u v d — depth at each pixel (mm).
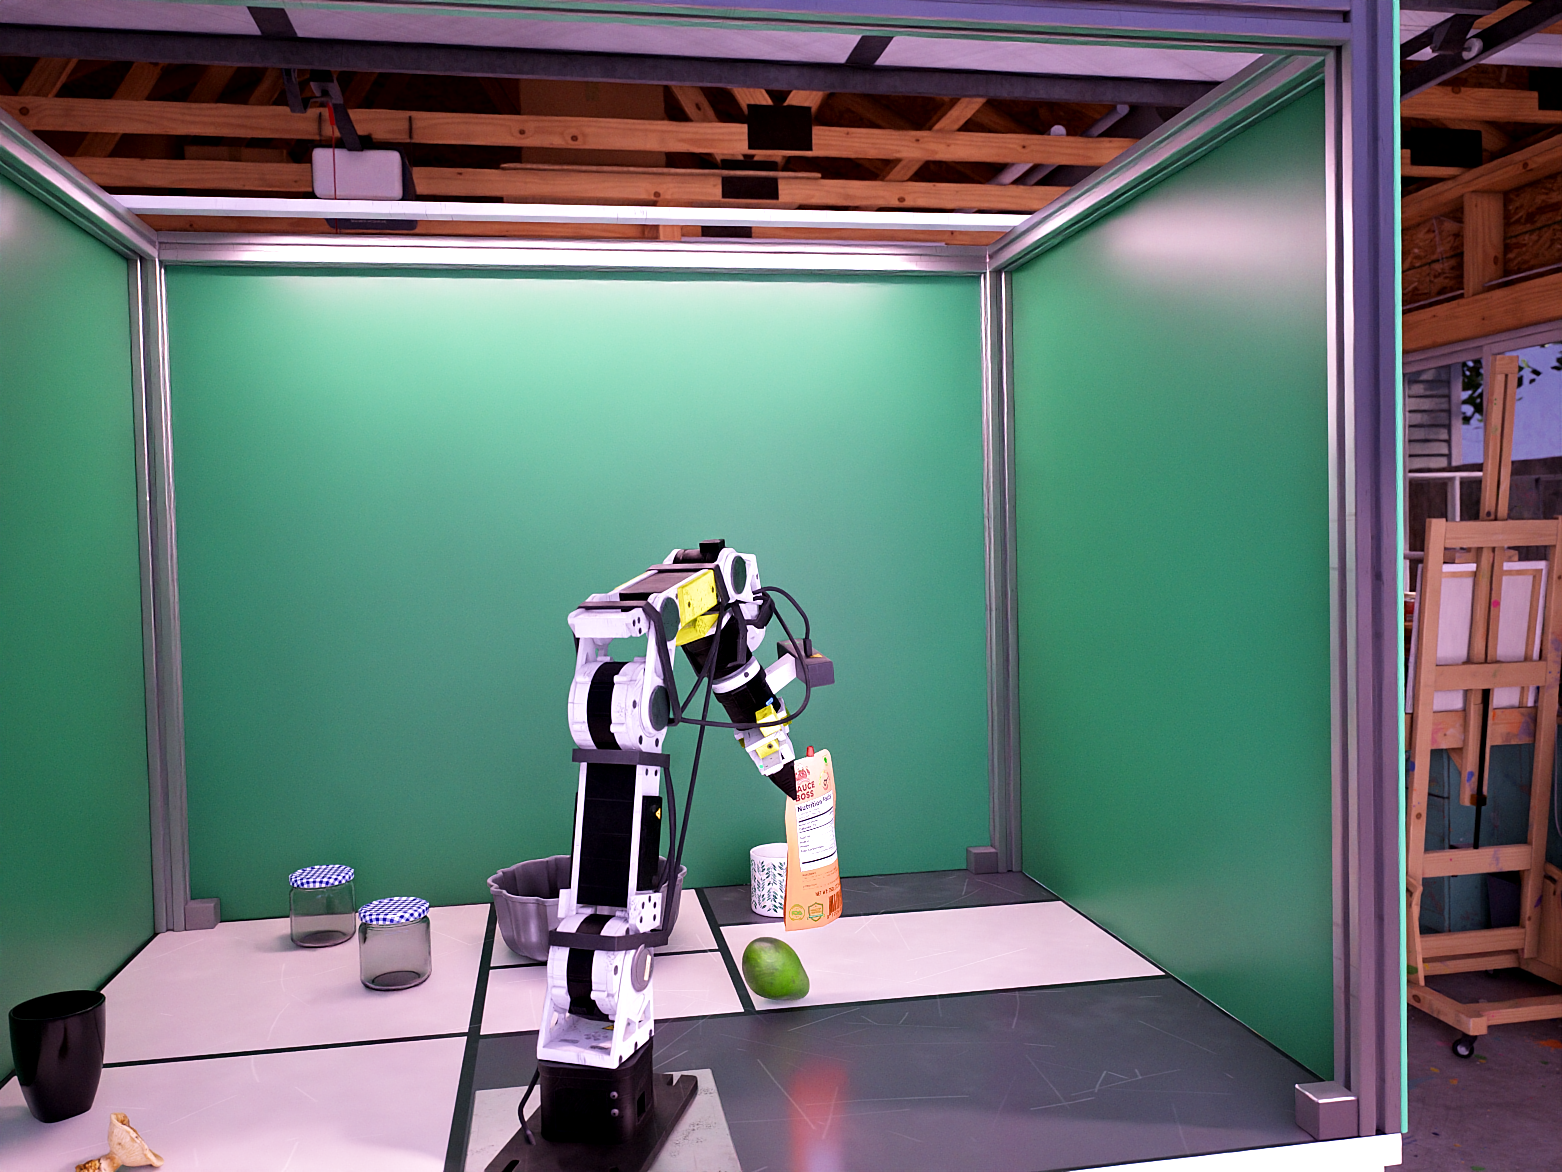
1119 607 1656
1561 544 3547
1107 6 1056
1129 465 1616
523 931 1602
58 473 1508
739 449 1976
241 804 1863
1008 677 2028
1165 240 1505
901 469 2022
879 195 4956
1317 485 1220
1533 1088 3152
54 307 1511
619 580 1950
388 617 1892
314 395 1865
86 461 1600
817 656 1400
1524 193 4614
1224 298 1378
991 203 5042
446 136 4062
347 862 1892
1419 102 4025
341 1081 1289
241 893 1867
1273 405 1291
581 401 1932
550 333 1921
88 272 1626
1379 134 1093
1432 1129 2950
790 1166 1091
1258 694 1334
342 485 1875
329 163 3736
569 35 2657
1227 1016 1405
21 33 2555
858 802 2025
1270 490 1301
